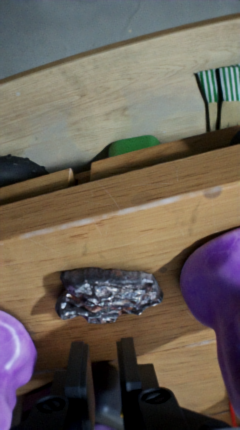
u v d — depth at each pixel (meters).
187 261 0.257
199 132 0.948
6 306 0.289
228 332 0.215
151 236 0.252
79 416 0.118
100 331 0.309
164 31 0.864
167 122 0.930
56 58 1.049
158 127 0.937
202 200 0.237
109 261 0.264
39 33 1.005
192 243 0.257
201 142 0.392
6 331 0.279
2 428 0.240
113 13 0.983
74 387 0.123
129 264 0.266
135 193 0.251
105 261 0.264
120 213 0.242
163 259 0.265
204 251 0.247
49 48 1.032
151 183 0.255
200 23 0.847
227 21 0.792
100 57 0.834
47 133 0.936
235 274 0.228
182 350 0.330
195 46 0.824
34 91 0.873
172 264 0.268
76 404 0.124
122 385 0.126
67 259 0.262
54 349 0.323
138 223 0.246
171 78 0.867
